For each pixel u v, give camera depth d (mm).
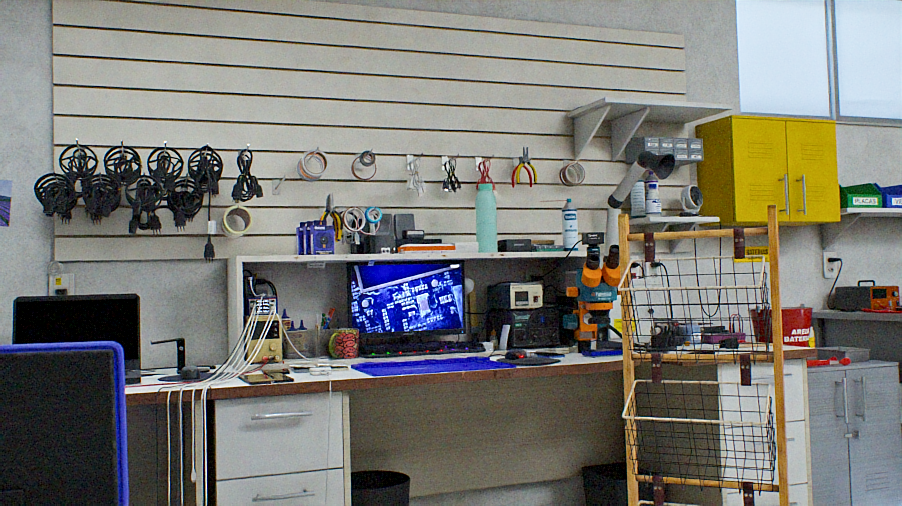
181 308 2886
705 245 3645
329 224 3059
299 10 3057
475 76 3286
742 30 3866
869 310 3511
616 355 2865
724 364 2840
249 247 2957
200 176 2738
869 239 3968
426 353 2853
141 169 2777
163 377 2508
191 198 2802
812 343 3642
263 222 2977
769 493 2880
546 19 3427
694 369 2947
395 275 3000
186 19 2919
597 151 3460
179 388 2240
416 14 3213
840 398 3224
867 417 3266
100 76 2814
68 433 1521
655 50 3581
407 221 3138
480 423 3164
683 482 2469
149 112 2862
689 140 3483
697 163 3641
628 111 3317
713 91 3698
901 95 4147
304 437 2342
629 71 3531
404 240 2982
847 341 3652
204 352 2906
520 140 3341
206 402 2542
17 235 2722
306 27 3064
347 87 3106
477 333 3201
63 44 2779
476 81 3301
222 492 2260
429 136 3209
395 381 2408
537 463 3237
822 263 3864
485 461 3164
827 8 4024
